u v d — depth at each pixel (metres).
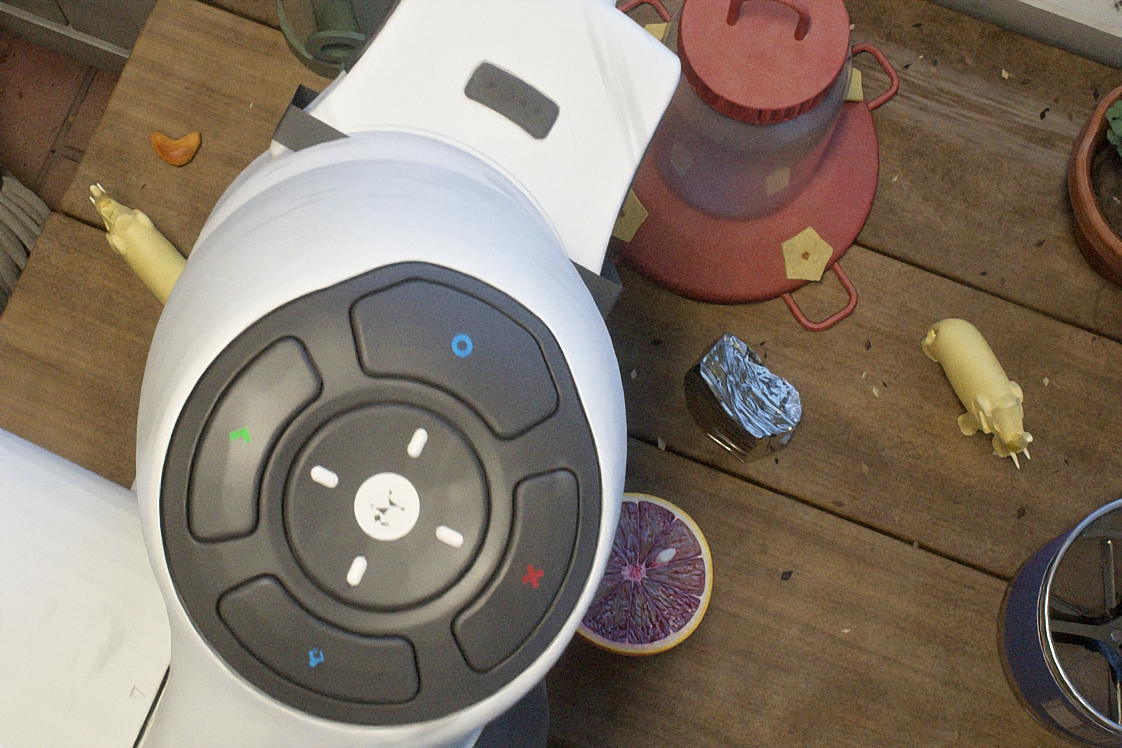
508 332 0.327
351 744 0.324
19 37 1.904
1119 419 0.973
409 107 0.456
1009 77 1.025
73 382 0.992
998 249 0.999
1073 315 0.989
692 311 0.994
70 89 1.892
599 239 0.461
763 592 0.954
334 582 0.316
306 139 0.440
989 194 1.008
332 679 0.317
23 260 1.689
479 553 0.320
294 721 0.321
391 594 0.317
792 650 0.946
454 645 0.319
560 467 0.324
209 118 1.030
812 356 0.986
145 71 1.038
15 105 1.889
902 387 0.981
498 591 0.320
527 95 0.460
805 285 0.997
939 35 1.033
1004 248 0.999
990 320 0.989
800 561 0.958
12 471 0.383
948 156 1.014
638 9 1.041
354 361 0.319
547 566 0.322
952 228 1.003
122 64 1.851
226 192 0.473
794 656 0.945
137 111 1.032
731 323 0.992
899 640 0.945
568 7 0.466
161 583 0.320
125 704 0.359
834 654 0.944
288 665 0.316
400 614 0.318
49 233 1.015
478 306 0.327
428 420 0.319
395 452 0.319
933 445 0.972
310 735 0.323
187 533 0.316
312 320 0.321
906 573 0.954
